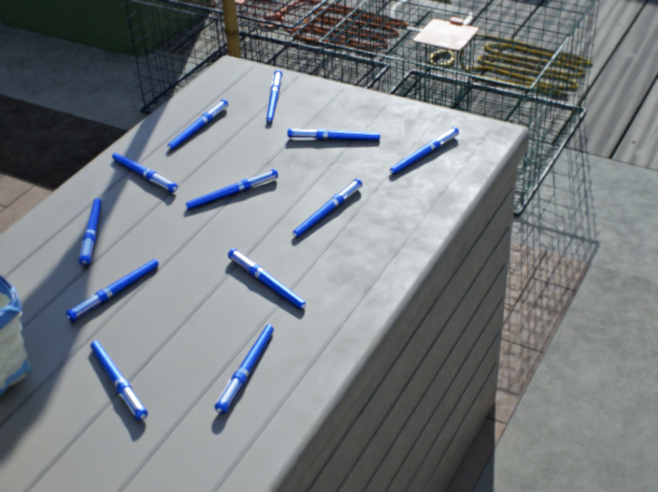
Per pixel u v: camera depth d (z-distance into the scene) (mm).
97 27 2927
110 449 1037
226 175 1417
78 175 1432
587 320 1989
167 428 1056
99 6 2868
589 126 2541
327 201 1359
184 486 997
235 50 2024
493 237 1480
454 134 1455
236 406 1077
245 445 1034
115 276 1254
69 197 1391
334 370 1112
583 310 2012
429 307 1302
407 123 1505
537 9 3093
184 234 1315
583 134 2513
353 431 1161
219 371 1118
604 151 2451
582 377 1870
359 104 1553
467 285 1426
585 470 1703
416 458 1442
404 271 1239
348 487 1203
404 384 1299
